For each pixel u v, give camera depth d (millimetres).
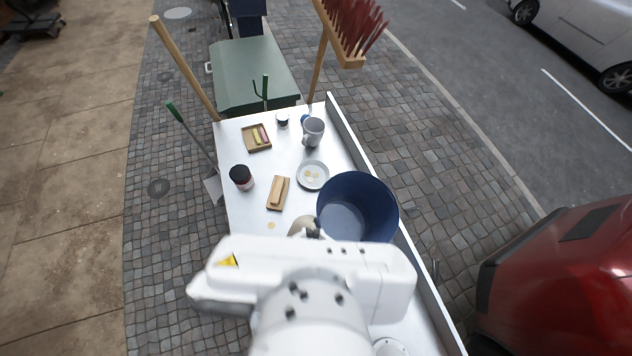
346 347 77
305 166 669
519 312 813
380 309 143
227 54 1318
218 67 1257
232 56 1311
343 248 186
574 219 1077
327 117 797
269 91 1175
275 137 718
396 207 446
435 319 485
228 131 705
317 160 666
